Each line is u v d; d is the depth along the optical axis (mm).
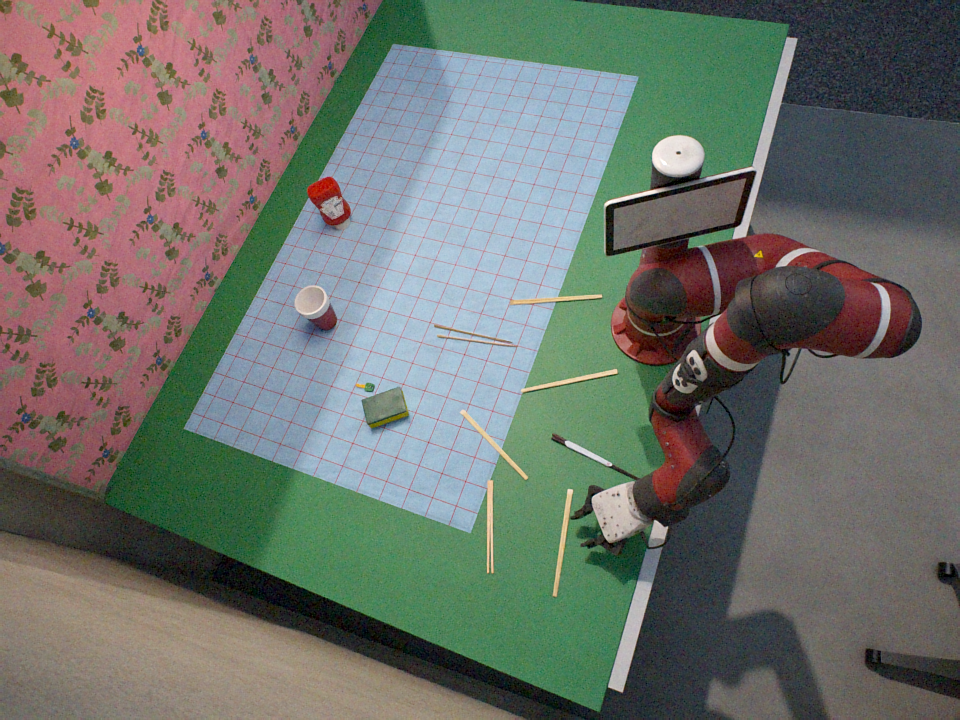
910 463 2177
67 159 1393
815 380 2343
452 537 1516
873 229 2537
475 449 1591
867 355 906
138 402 1755
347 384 1722
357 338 1772
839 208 2598
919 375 2286
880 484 2167
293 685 907
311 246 1925
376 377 1715
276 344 1809
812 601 2065
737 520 2200
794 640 2031
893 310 875
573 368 1632
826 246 2543
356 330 1783
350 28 2187
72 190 1423
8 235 1319
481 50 2129
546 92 2008
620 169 1848
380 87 2139
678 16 2043
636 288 1347
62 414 1545
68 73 1346
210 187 1795
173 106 1611
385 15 2278
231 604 1768
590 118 1938
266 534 1596
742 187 1155
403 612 1468
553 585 1437
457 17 2212
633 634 1373
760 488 2228
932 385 2265
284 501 1622
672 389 1167
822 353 2377
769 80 1884
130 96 1494
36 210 1359
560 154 1904
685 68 1954
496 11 2191
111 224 1536
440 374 1687
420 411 1655
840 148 2708
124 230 1574
